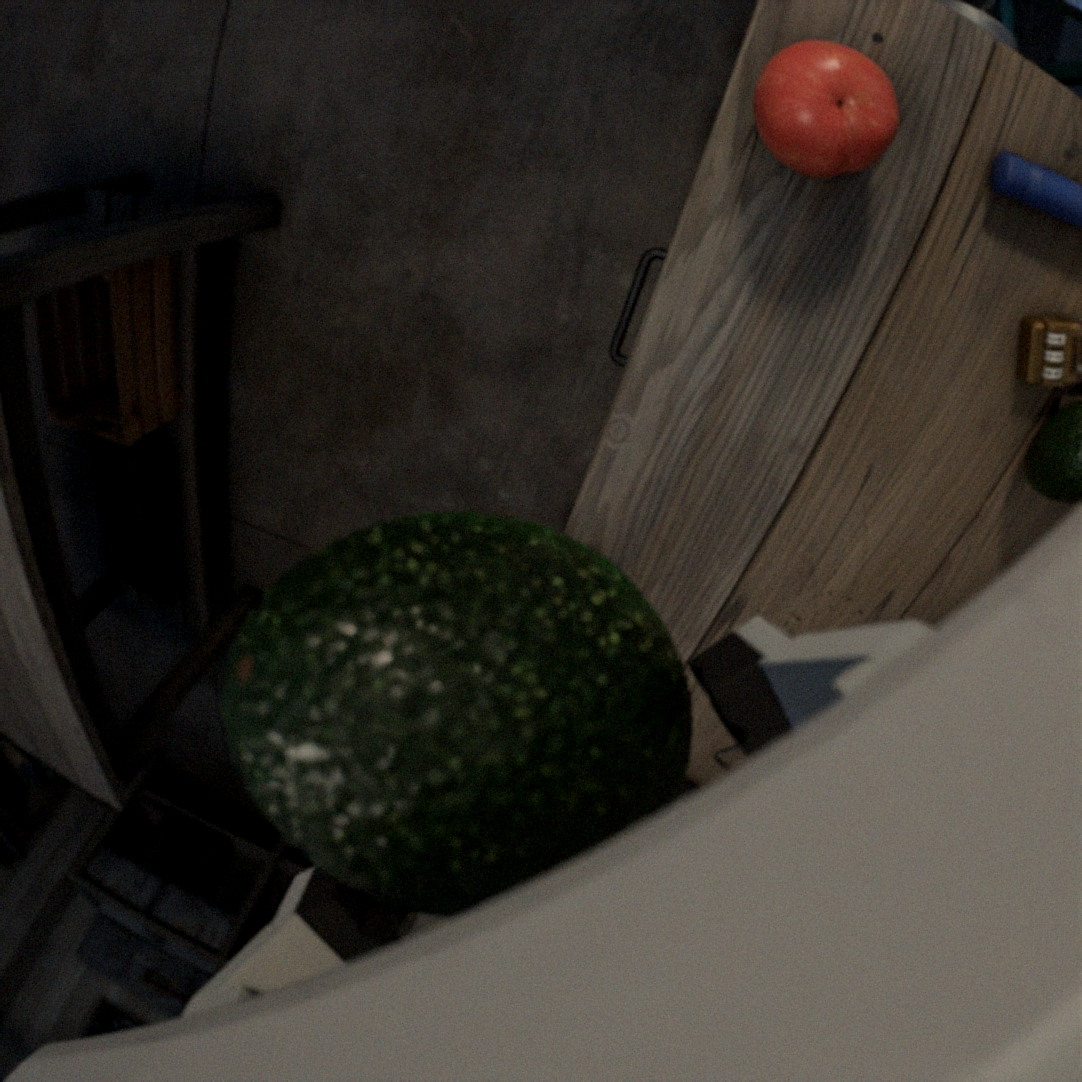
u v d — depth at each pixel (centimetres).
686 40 91.4
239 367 149.3
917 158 30.6
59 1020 191.9
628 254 117.2
